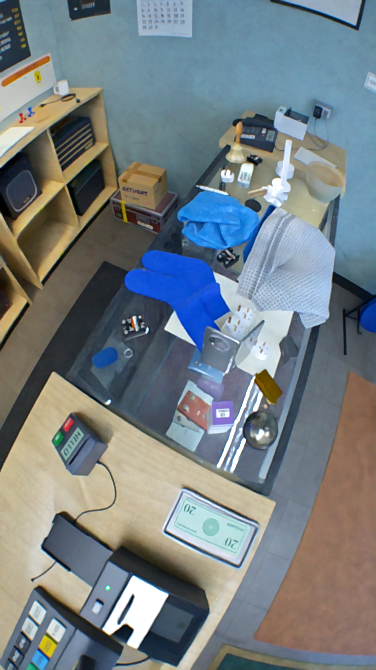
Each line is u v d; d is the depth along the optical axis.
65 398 0.617
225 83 1.188
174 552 0.482
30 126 1.256
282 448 0.580
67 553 0.456
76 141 1.663
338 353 1.691
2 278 1.701
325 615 0.995
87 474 0.531
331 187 0.811
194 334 0.683
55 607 0.386
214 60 1.094
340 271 1.818
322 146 1.131
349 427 1.481
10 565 0.437
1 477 0.527
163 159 1.842
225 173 0.922
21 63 1.105
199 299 0.696
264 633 0.987
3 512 0.491
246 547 0.480
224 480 0.547
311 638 0.935
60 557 0.450
